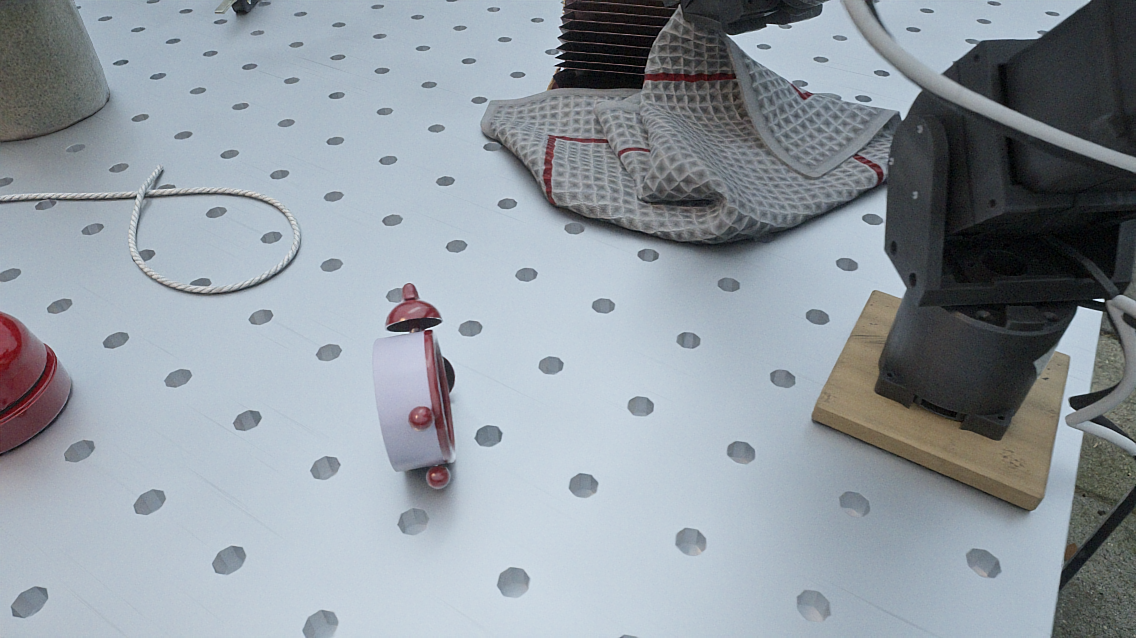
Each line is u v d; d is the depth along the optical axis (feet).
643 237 1.468
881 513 1.010
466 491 1.042
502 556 0.969
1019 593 0.926
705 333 1.269
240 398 1.171
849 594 0.927
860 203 1.547
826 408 1.097
